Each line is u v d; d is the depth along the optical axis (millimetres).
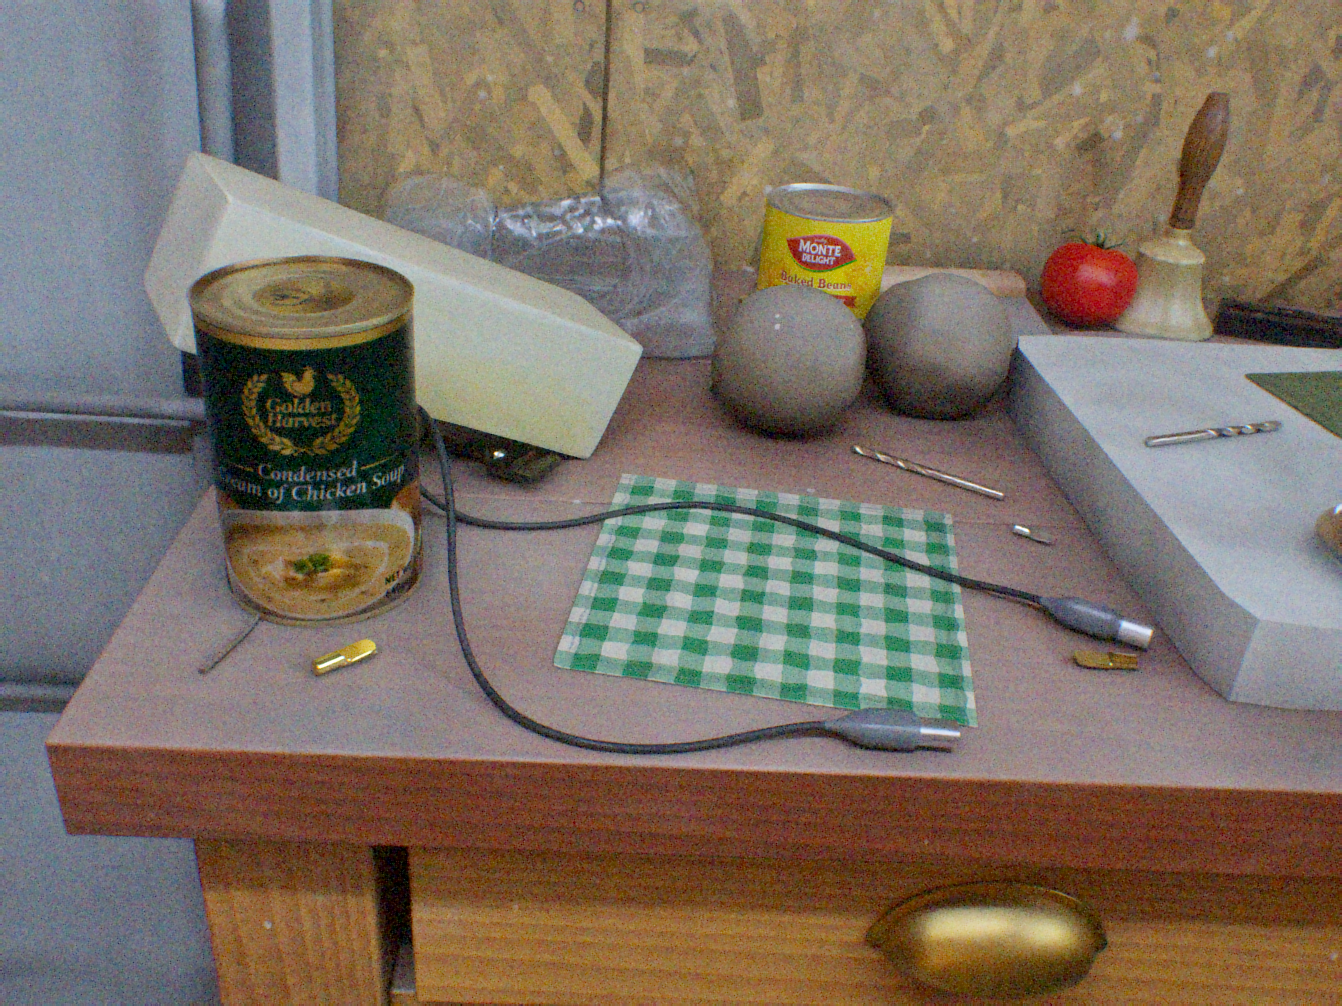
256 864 473
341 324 419
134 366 829
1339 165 867
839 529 563
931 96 835
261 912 487
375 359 426
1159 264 821
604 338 576
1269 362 691
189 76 762
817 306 616
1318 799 430
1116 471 558
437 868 482
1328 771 438
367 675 444
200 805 417
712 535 550
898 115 841
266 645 455
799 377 606
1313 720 464
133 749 404
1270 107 845
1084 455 591
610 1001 526
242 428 427
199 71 714
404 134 838
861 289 687
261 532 447
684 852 435
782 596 510
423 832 426
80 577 886
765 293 628
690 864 485
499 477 585
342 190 857
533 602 494
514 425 575
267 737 411
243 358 412
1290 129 854
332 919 490
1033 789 424
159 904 998
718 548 540
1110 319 820
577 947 508
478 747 415
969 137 850
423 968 512
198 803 416
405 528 473
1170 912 507
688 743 419
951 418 687
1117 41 820
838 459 630
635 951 510
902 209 875
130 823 420
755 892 494
